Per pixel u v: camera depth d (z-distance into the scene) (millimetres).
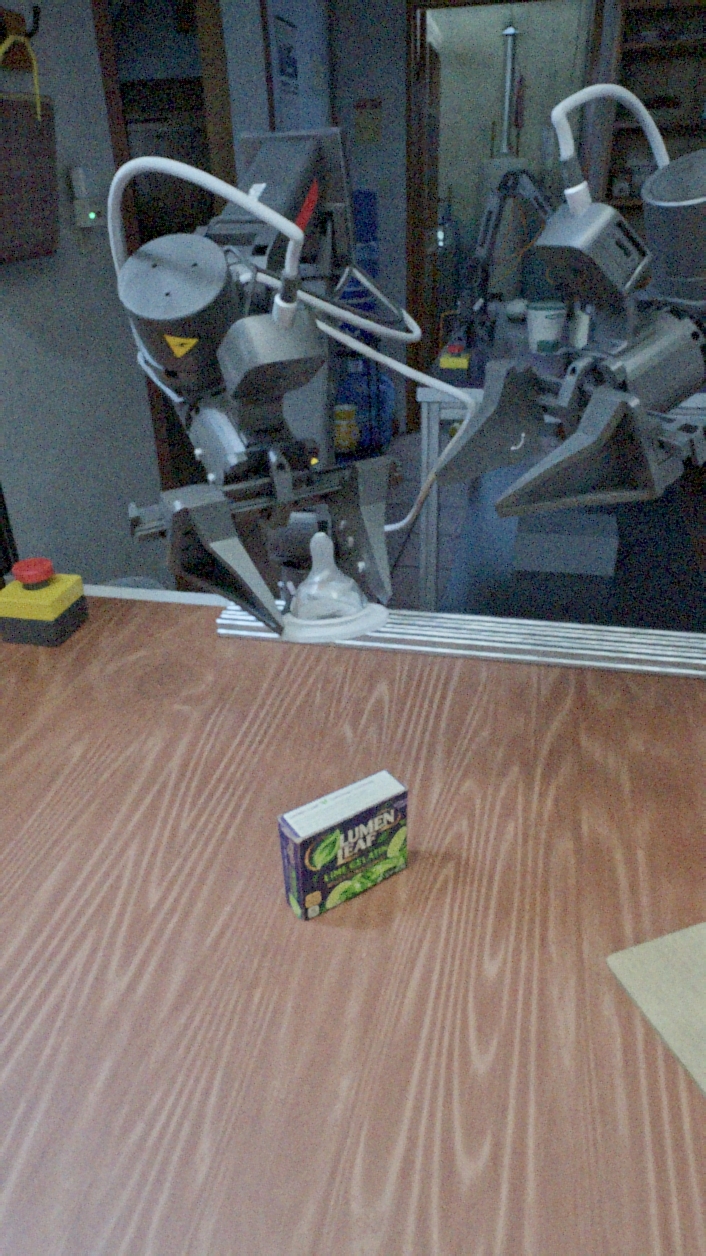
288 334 421
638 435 423
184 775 693
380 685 804
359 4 3938
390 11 3926
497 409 506
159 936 546
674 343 463
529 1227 390
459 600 2464
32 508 1927
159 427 2538
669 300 470
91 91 2033
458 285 7189
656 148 478
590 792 658
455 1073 457
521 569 2633
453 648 844
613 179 3787
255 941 540
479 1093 447
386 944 535
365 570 491
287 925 551
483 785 670
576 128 6742
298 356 422
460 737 727
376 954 528
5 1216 401
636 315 471
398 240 4391
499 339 2586
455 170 7065
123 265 472
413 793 664
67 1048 478
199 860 606
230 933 547
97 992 510
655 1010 483
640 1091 445
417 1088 451
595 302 469
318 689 801
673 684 790
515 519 3015
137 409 2392
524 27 6501
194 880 589
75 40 1951
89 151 2045
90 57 2017
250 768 698
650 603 2410
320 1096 448
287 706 777
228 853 611
